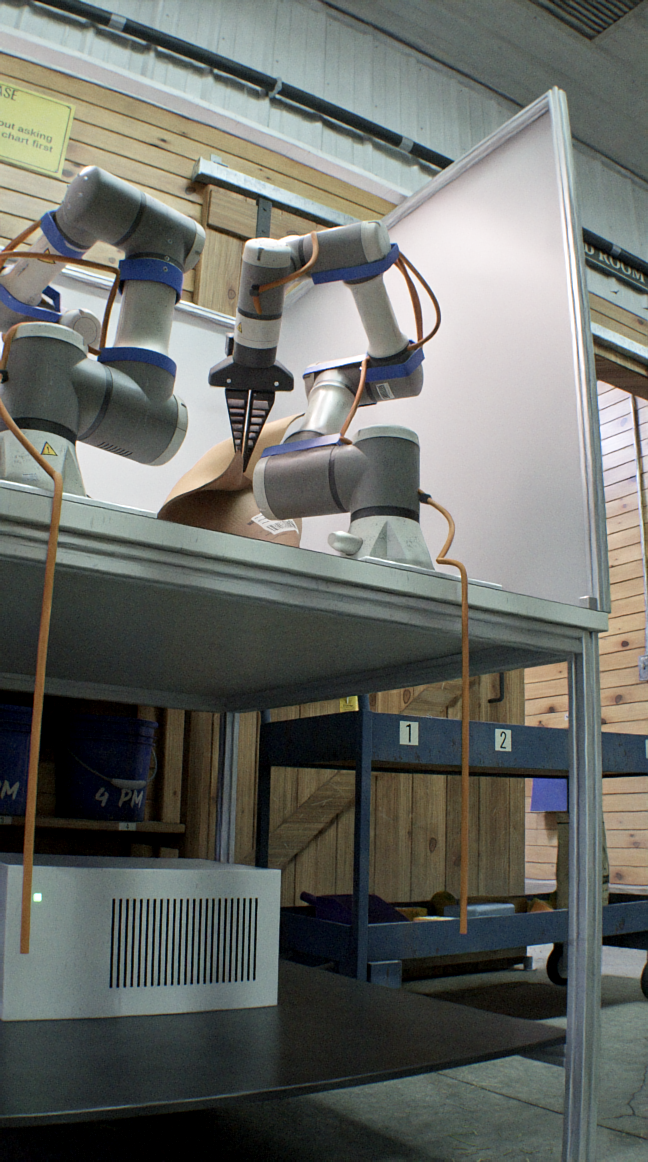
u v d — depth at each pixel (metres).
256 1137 1.309
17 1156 1.146
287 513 1.240
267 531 1.358
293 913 2.231
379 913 2.163
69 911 1.159
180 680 1.783
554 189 1.441
